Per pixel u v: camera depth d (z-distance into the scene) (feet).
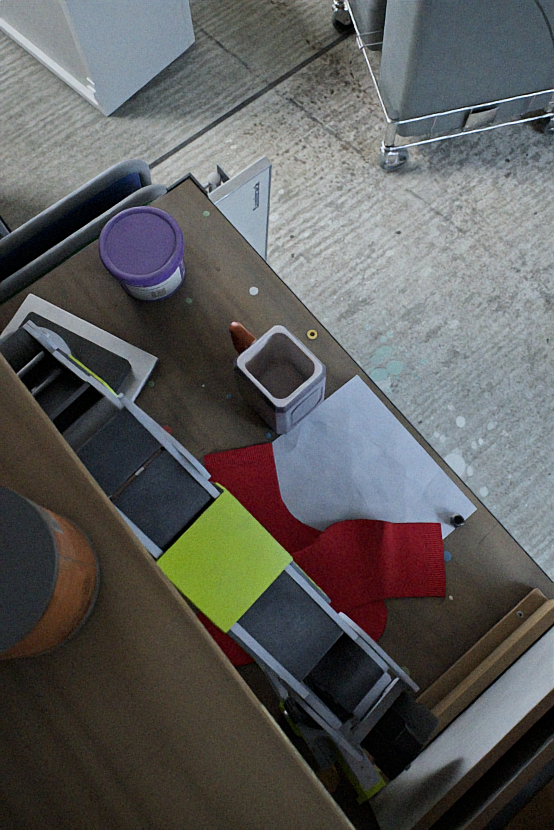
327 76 7.122
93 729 1.256
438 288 6.422
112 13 6.140
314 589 1.831
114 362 2.975
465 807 2.013
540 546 5.733
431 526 2.849
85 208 3.772
